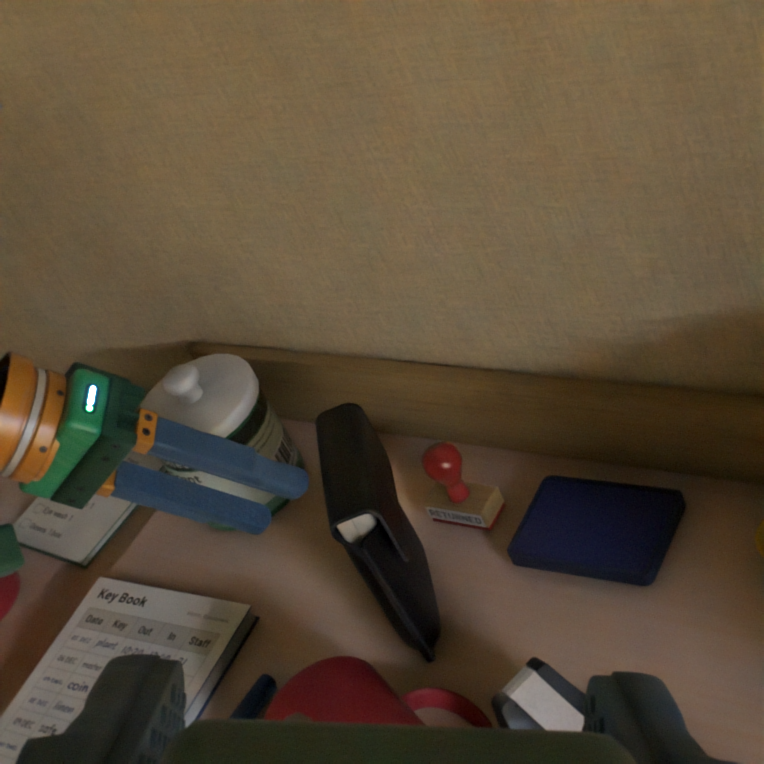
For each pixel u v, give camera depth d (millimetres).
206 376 994
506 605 858
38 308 1191
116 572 1029
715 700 751
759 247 729
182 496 798
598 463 918
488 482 946
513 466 948
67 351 1224
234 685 897
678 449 864
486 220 821
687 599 808
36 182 1041
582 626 823
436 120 780
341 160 846
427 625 829
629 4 657
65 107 951
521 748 88
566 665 806
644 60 677
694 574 819
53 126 975
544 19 689
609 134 724
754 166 692
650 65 678
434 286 893
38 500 1158
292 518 997
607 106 710
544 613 842
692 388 840
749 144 683
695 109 684
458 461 891
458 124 773
